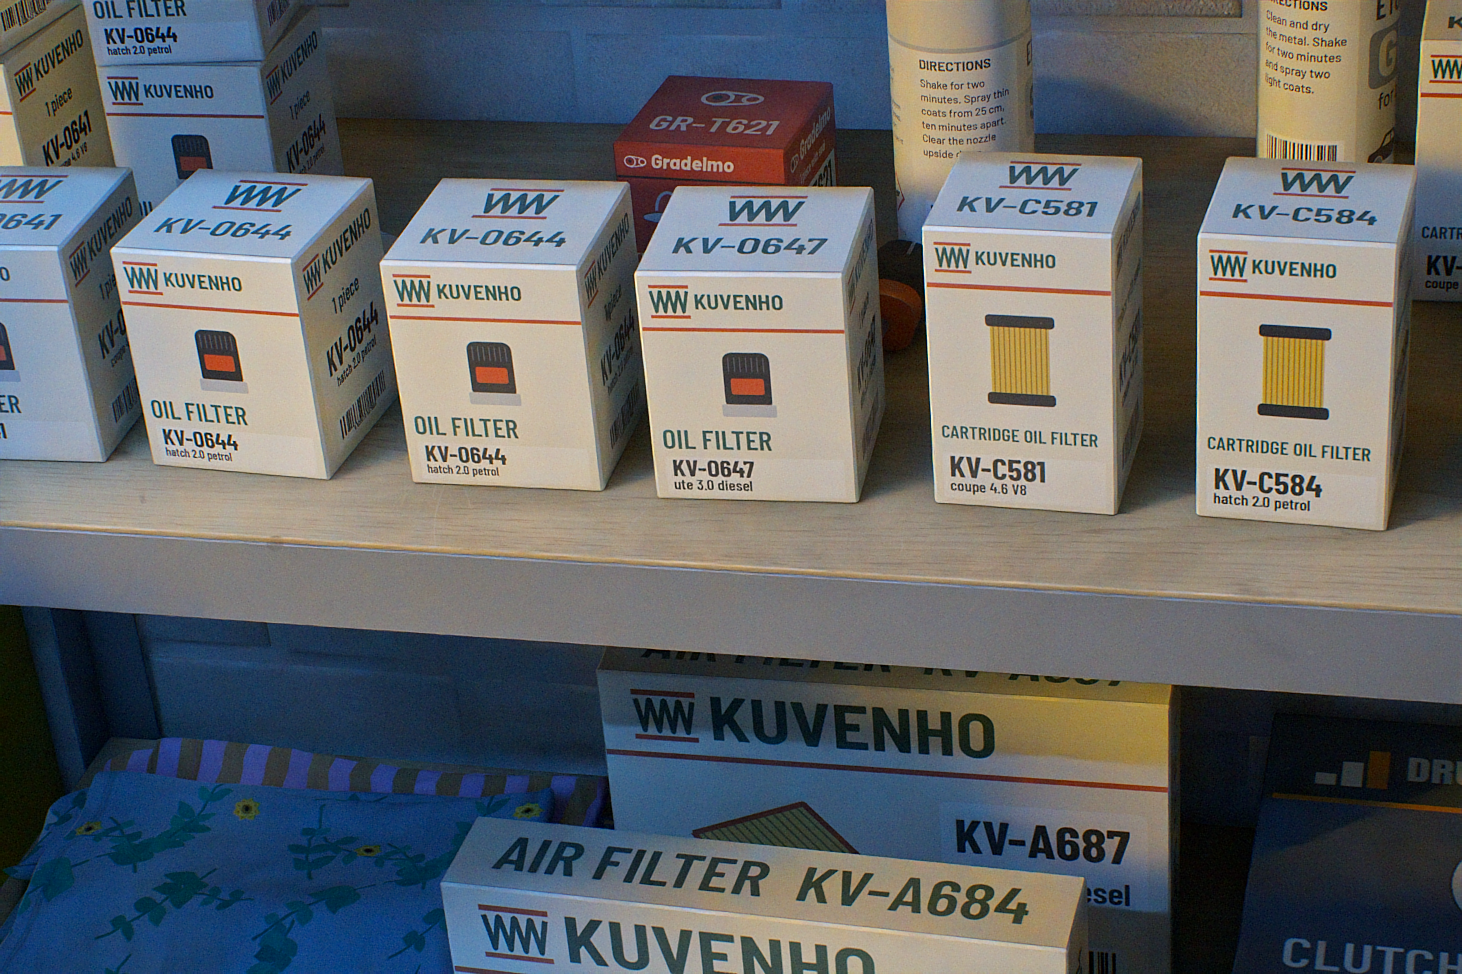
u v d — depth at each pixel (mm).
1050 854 1511
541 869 1372
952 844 1523
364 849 1686
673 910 1339
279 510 1223
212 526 1216
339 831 1707
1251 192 1125
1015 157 1172
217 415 1241
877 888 1339
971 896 1328
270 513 1222
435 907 1607
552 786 1728
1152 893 1510
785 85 1403
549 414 1200
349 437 1257
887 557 1152
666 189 1363
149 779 1752
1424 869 1510
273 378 1222
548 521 1198
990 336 1138
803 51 1525
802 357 1159
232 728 1863
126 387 1290
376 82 1596
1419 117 1262
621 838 1388
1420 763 1590
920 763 1500
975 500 1179
